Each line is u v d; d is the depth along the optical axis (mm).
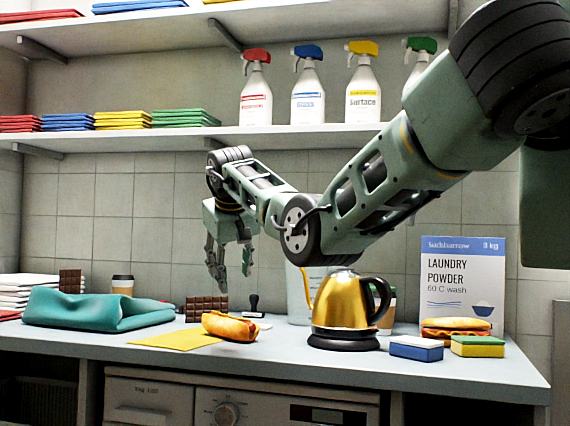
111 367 1180
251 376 1122
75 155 1887
